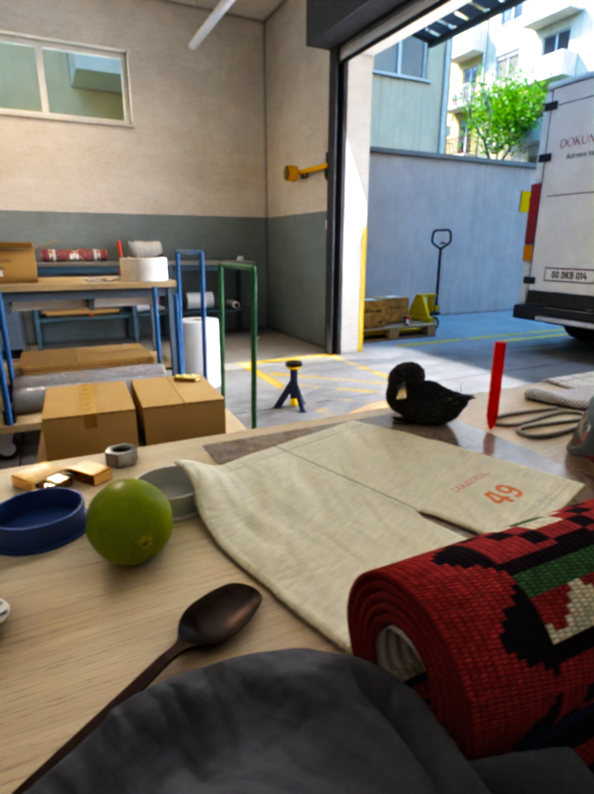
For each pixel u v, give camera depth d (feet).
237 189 19.462
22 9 15.283
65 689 0.888
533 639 0.690
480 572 0.754
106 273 18.164
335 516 1.420
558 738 0.788
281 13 17.179
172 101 17.706
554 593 0.742
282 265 19.539
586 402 2.367
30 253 10.158
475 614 0.689
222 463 1.799
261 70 18.754
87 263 16.323
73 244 17.468
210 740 0.718
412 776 0.552
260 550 1.260
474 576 0.745
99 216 17.605
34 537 1.276
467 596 0.710
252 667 0.824
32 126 16.119
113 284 10.288
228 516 1.413
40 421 8.248
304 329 18.522
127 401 6.997
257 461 1.776
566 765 0.607
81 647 0.980
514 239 26.539
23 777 0.741
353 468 1.729
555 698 0.688
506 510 1.458
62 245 17.329
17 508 1.440
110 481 1.668
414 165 22.758
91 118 17.034
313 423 2.218
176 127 17.971
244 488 1.577
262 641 0.997
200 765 0.678
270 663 0.826
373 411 2.381
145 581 1.173
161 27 16.998
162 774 0.679
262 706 0.749
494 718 0.638
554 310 16.101
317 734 0.633
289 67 17.138
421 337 19.435
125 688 0.851
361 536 1.324
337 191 15.127
